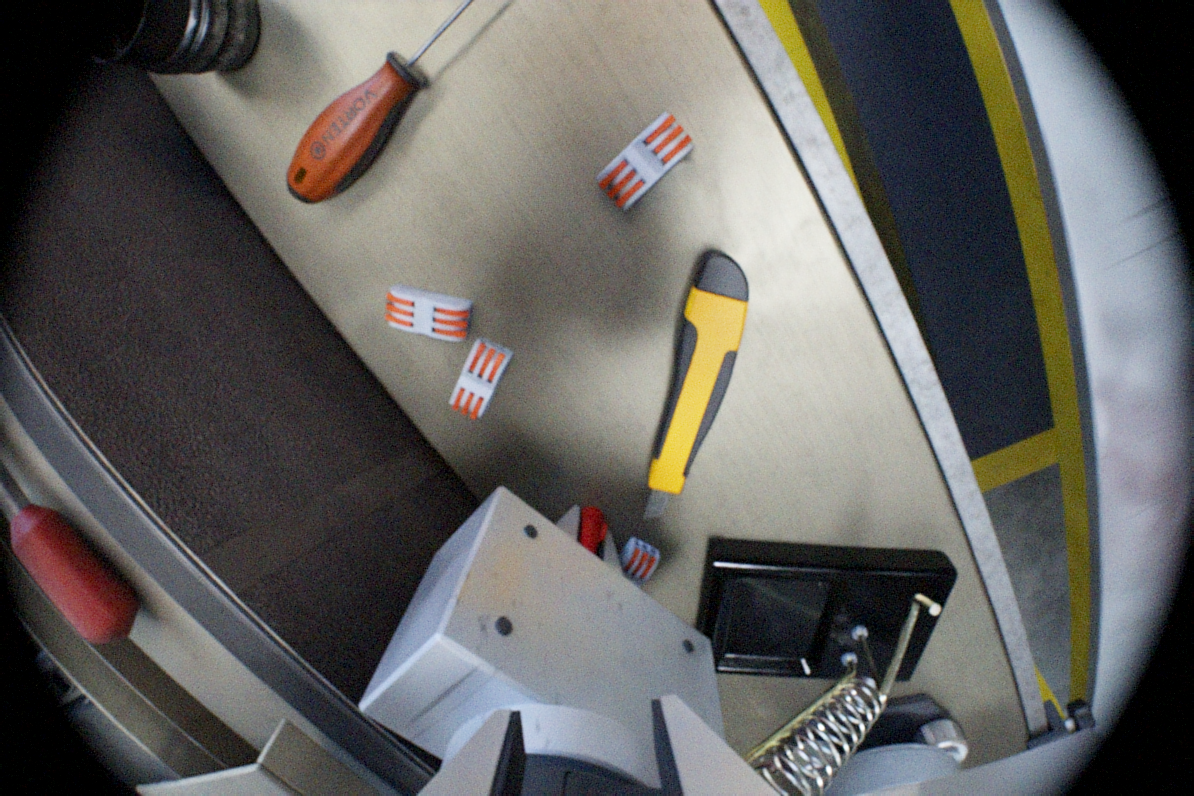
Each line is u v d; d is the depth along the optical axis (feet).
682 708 0.336
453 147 0.739
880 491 0.898
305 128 0.744
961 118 1.989
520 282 0.811
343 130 0.665
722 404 0.861
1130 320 0.813
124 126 0.674
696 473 0.919
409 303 0.801
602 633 0.643
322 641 0.609
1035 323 2.291
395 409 0.949
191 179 0.760
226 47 0.633
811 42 2.132
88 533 0.586
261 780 0.511
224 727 0.755
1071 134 0.711
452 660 0.488
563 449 0.926
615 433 0.903
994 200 2.102
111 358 0.536
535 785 0.409
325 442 0.770
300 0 0.669
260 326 0.761
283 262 0.870
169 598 0.613
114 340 0.548
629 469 0.929
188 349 0.634
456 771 0.285
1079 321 0.835
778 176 0.714
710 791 0.252
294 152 0.702
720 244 0.759
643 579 0.974
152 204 0.673
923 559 0.914
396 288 0.809
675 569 1.011
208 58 0.619
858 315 0.780
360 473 0.801
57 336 0.486
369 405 0.894
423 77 0.703
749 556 0.923
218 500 0.580
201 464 0.582
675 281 0.787
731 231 0.750
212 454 0.600
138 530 0.513
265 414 0.698
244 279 0.774
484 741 0.315
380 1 0.665
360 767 0.722
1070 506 1.114
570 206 0.758
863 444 0.865
